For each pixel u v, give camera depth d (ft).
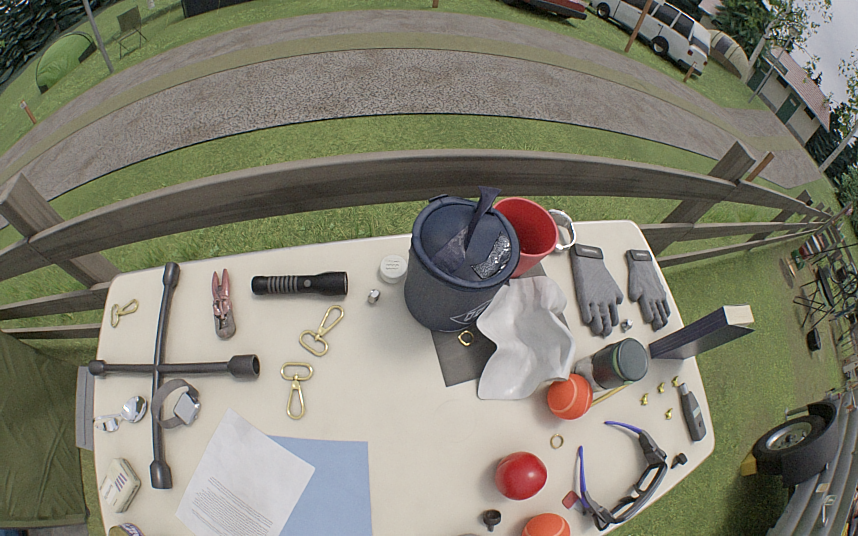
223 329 1.201
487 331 1.289
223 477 0.925
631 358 1.008
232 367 1.085
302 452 1.050
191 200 1.376
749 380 3.730
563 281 1.586
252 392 1.141
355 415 1.161
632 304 1.565
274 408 1.124
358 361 1.275
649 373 1.356
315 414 1.140
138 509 0.710
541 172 1.782
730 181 2.238
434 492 1.032
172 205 1.354
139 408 0.966
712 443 1.131
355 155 1.489
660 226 2.873
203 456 0.952
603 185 1.989
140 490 0.768
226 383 1.137
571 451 1.144
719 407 3.471
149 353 1.119
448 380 1.270
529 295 1.430
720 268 5.166
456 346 1.349
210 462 0.946
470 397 1.246
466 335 1.379
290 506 0.914
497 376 1.268
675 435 1.174
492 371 1.257
